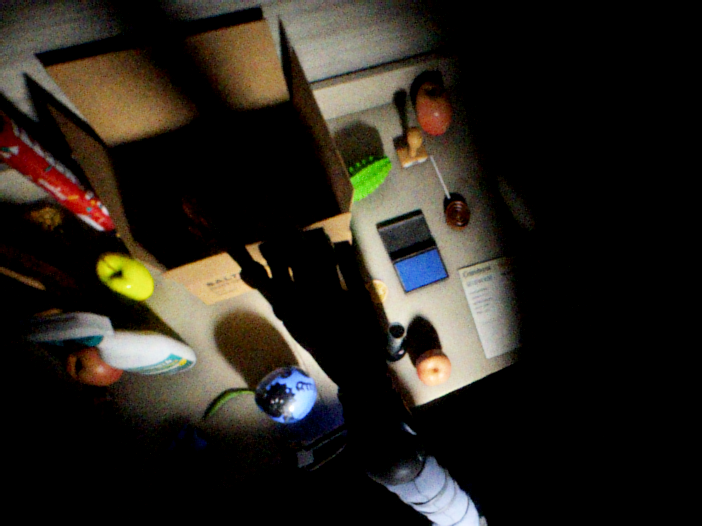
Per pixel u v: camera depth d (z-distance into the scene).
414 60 0.716
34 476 0.695
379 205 0.792
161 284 0.712
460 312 0.859
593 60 0.938
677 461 1.889
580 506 2.023
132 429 0.725
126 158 0.616
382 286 0.808
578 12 0.783
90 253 0.680
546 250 0.891
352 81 0.694
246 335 0.756
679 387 1.671
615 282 1.740
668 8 0.881
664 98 1.210
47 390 0.686
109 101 0.539
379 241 0.799
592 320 0.943
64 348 0.686
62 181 0.523
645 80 1.124
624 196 1.499
